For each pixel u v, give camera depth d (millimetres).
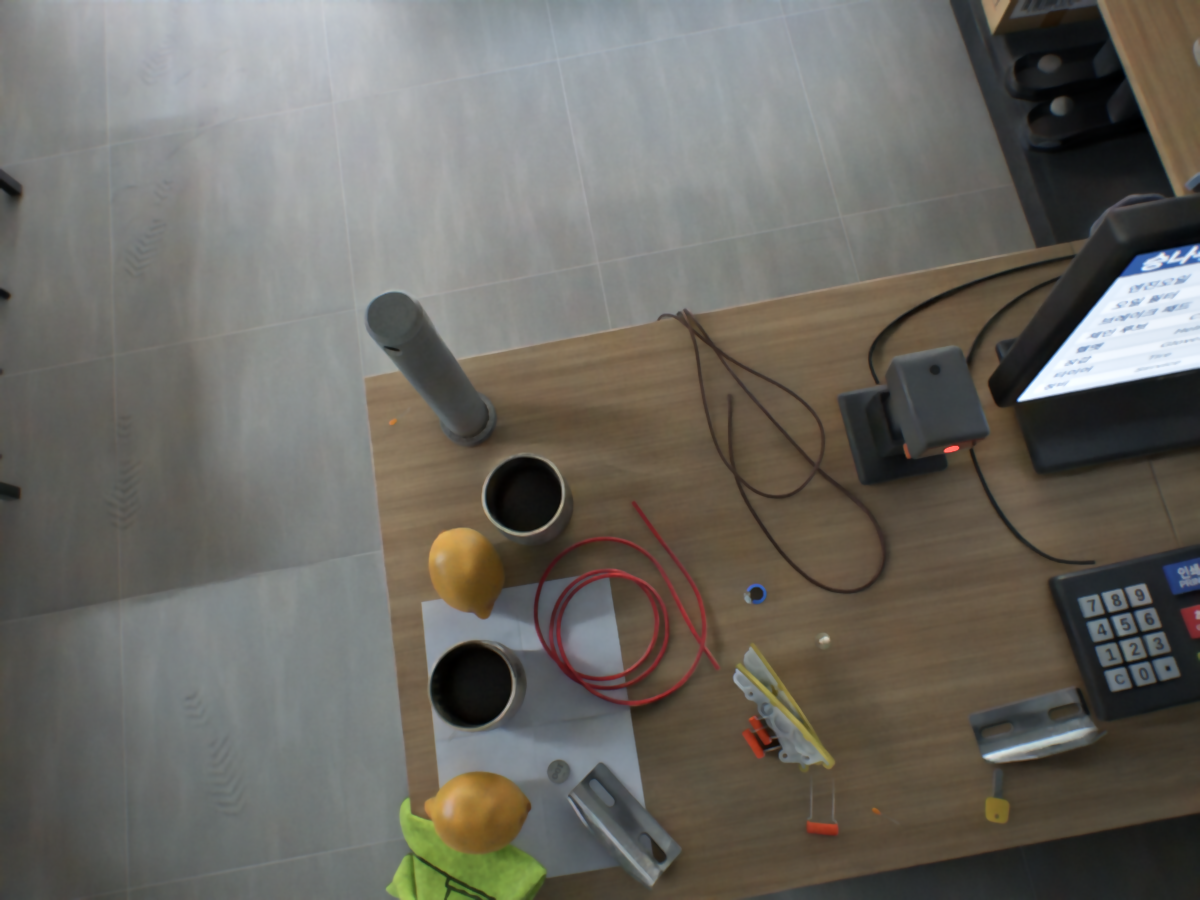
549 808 871
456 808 811
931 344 979
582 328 2002
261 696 1820
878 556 920
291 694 1818
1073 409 928
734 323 999
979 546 917
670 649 906
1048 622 893
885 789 859
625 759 879
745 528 936
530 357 1002
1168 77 1573
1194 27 1598
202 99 2228
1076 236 1910
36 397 2031
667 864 848
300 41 2259
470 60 2215
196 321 2061
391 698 1805
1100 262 623
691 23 2208
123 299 2087
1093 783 851
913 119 2100
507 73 2198
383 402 997
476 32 2237
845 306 997
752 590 918
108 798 1783
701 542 934
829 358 982
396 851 1726
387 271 2068
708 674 898
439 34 2241
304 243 2100
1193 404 923
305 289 2067
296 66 2239
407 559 947
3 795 1795
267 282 2078
